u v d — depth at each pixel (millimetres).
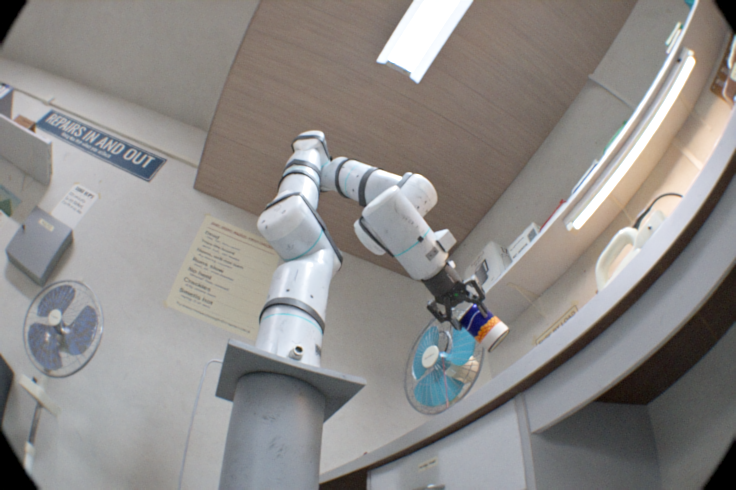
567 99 1585
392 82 1603
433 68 1551
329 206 2047
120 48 1891
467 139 1774
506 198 1922
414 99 1654
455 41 1459
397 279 2319
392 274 2329
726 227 261
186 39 1944
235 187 1970
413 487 643
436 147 1810
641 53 1122
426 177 1922
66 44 1721
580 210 1107
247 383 532
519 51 1458
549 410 460
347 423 1461
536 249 1261
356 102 1670
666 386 646
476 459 538
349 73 1578
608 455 498
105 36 1791
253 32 1430
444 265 822
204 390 1247
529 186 1761
